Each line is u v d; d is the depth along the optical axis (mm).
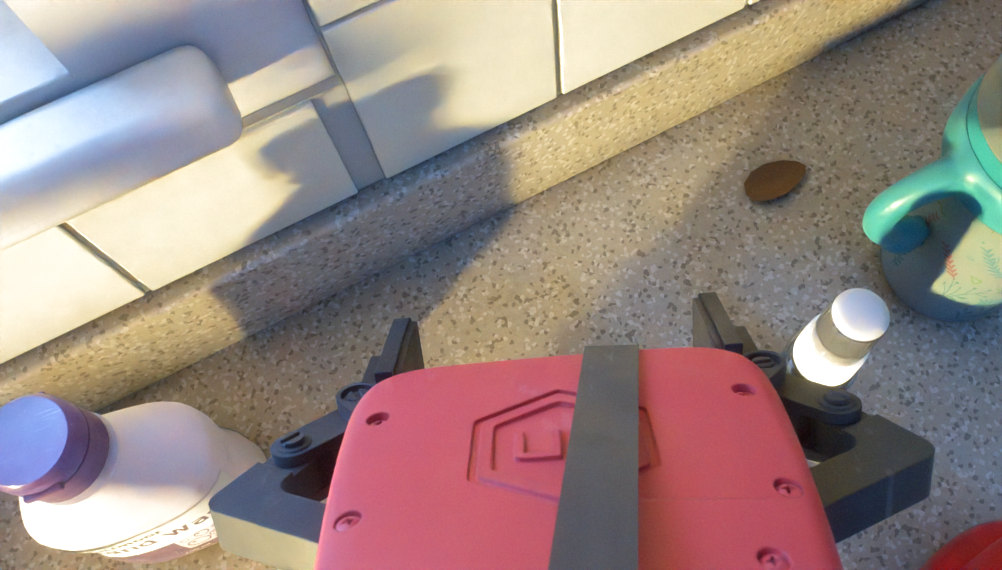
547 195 440
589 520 136
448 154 383
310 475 215
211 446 327
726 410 177
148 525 319
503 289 421
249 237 363
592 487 145
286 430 401
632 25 367
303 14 284
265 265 372
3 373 356
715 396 182
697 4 378
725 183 435
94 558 384
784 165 434
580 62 372
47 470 266
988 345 394
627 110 410
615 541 130
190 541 358
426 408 189
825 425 209
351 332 418
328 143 335
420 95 338
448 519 151
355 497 162
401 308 421
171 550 359
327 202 369
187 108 257
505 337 411
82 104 258
